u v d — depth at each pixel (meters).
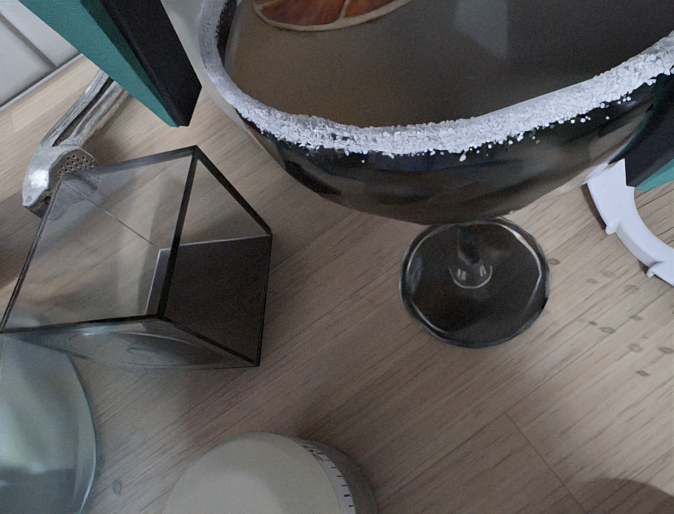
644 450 0.153
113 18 0.058
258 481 0.126
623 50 0.060
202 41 0.077
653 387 0.161
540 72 0.063
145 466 0.204
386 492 0.170
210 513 0.125
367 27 0.079
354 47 0.077
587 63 0.061
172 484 0.196
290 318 0.218
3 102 0.413
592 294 0.182
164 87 0.071
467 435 0.171
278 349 0.212
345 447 0.182
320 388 0.197
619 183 0.189
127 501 0.198
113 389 0.229
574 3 0.067
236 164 0.281
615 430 0.158
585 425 0.161
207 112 0.316
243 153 0.284
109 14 0.057
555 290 0.187
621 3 0.064
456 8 0.074
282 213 0.251
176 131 0.316
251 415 0.201
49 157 0.284
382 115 0.068
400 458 0.174
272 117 0.062
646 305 0.174
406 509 0.165
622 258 0.185
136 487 0.200
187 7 0.167
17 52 0.390
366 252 0.223
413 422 0.179
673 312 0.170
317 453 0.143
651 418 0.156
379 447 0.179
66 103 0.382
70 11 0.054
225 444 0.138
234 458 0.133
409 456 0.174
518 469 0.161
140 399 0.221
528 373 0.175
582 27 0.064
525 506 0.155
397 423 0.181
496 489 0.160
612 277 0.183
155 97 0.072
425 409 0.180
